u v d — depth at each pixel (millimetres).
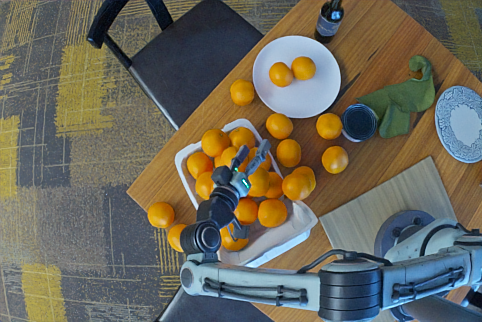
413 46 838
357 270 315
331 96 801
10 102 1595
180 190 783
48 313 1422
